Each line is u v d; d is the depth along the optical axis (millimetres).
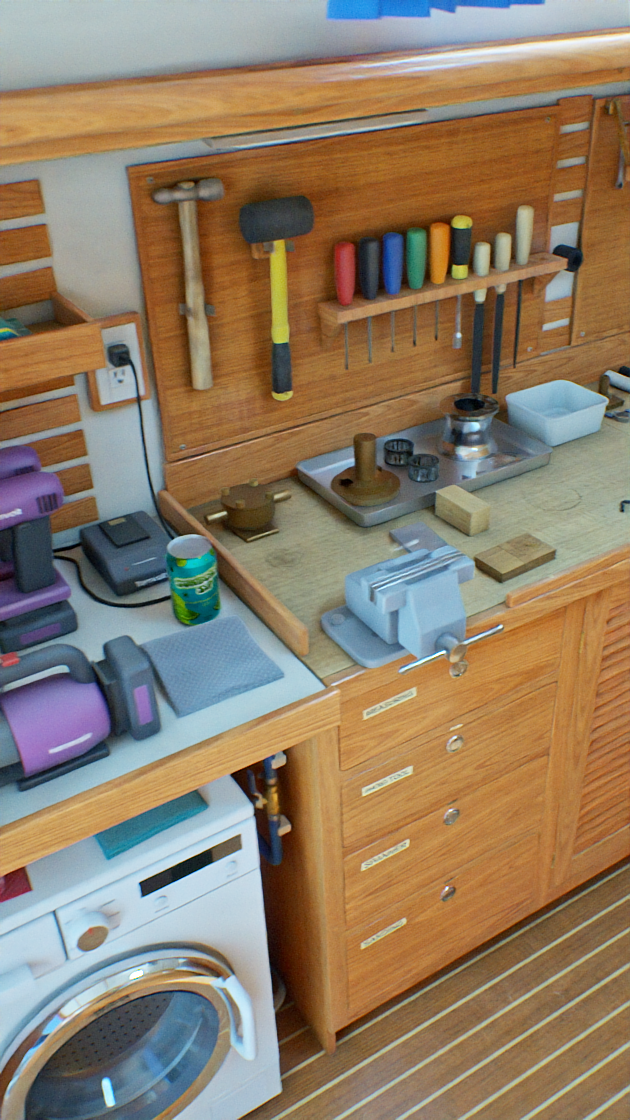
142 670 1127
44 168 1316
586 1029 1800
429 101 996
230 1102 1631
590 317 1970
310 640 1339
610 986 1871
